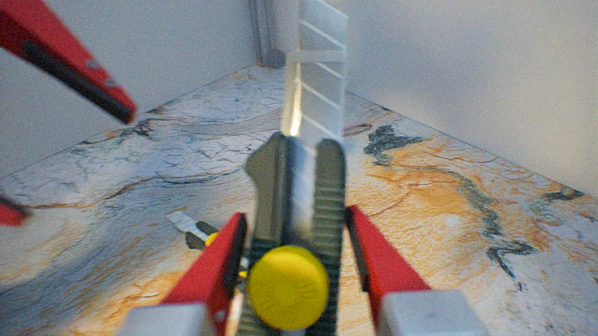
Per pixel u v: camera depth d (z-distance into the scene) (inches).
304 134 4.01
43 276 14.08
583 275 13.54
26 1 2.94
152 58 22.21
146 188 18.02
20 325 12.52
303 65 3.98
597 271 13.66
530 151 17.73
